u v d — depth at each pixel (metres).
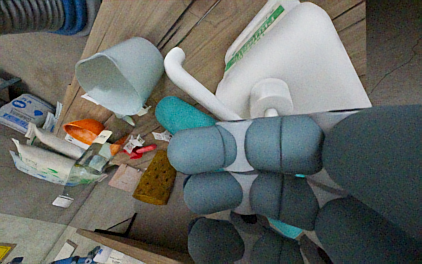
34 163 1.141
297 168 0.055
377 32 0.537
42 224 1.614
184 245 0.530
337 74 0.135
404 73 0.401
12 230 1.459
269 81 0.145
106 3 0.288
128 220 0.896
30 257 1.494
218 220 0.087
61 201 0.368
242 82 0.163
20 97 1.620
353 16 0.247
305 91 0.151
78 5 0.775
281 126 0.057
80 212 1.740
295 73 0.138
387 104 0.384
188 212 0.613
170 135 0.616
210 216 0.531
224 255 0.073
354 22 0.253
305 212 0.063
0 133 1.575
